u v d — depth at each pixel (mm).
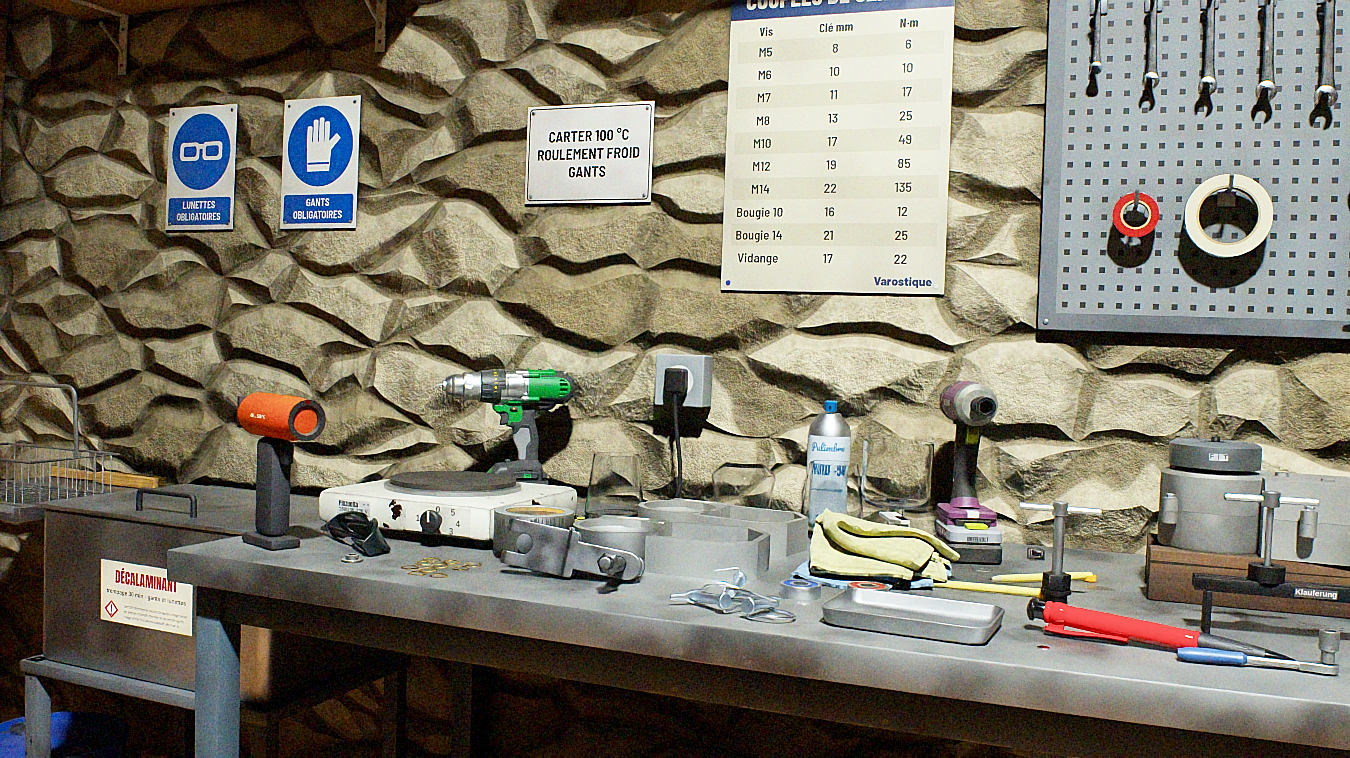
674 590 1279
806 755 1813
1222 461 1292
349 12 2132
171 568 1386
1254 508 1287
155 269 2317
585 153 1943
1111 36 1615
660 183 1899
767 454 1834
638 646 1153
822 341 1799
